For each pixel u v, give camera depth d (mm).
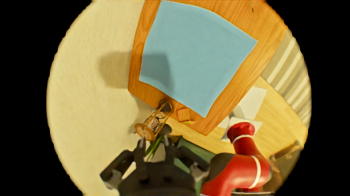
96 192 394
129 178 67
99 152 368
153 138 228
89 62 172
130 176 70
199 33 199
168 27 213
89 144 279
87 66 172
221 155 284
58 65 92
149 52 271
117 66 286
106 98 307
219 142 1074
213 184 208
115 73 295
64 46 86
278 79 498
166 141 149
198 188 704
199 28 192
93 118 271
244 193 202
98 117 298
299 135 568
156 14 197
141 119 830
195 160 102
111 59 243
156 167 89
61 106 130
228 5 136
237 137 459
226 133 573
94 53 173
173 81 297
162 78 305
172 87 310
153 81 322
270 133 747
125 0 142
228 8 141
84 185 256
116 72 297
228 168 227
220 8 148
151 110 999
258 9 110
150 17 210
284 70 441
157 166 91
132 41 281
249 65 196
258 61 180
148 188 60
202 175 85
